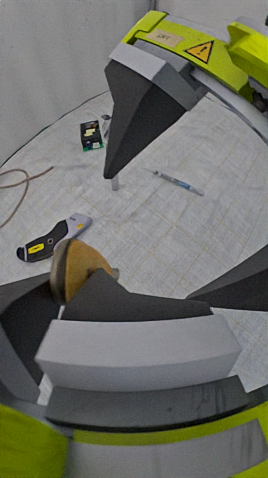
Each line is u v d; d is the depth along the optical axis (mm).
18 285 60
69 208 356
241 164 400
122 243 334
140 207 356
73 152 404
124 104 71
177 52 52
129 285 312
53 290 65
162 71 52
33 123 398
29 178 369
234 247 332
